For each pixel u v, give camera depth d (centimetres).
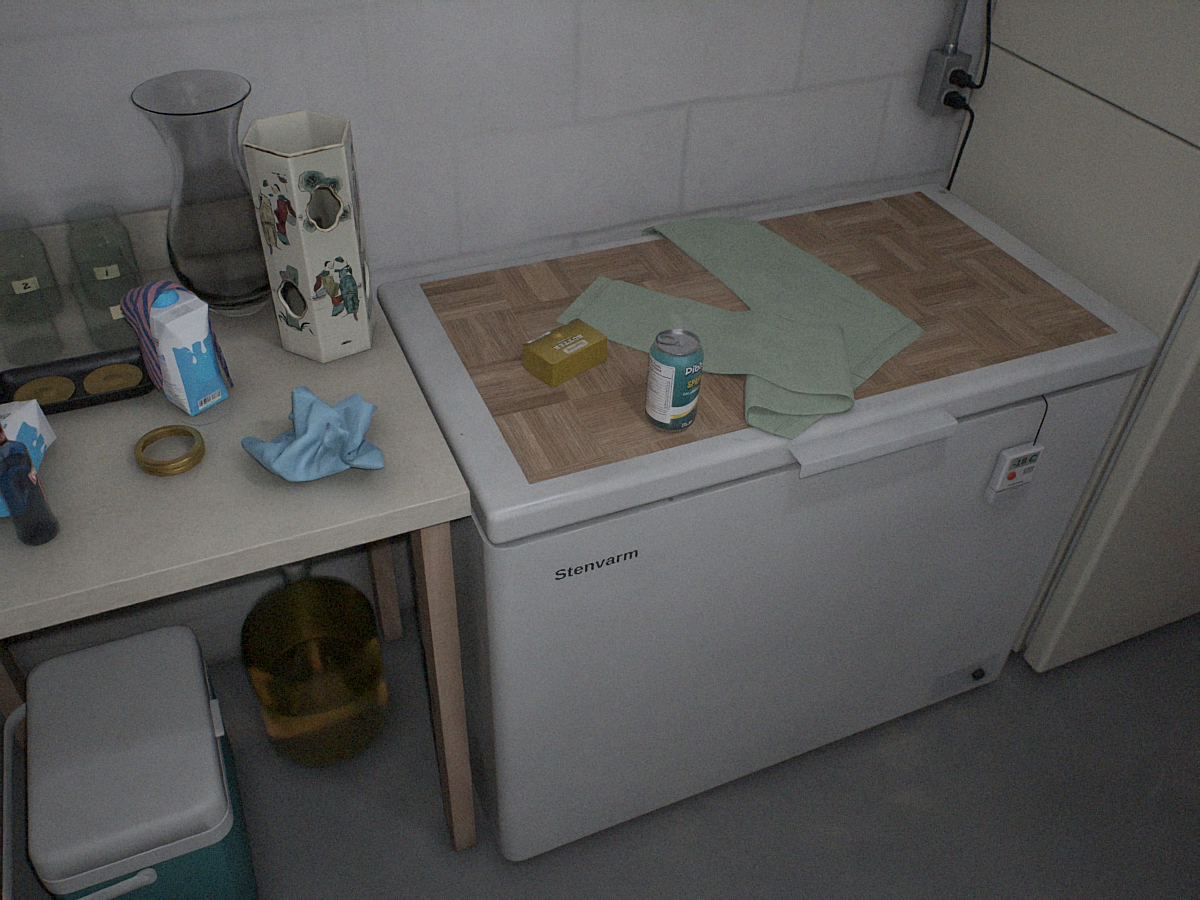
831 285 156.8
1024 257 166.6
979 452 149.7
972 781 189.3
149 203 143.9
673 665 151.9
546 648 136.9
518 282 155.2
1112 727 199.5
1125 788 189.3
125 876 145.2
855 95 181.1
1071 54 161.4
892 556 157.8
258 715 194.8
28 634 181.2
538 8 149.0
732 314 149.6
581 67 157.3
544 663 138.8
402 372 132.0
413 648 208.2
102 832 140.2
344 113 147.1
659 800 176.4
